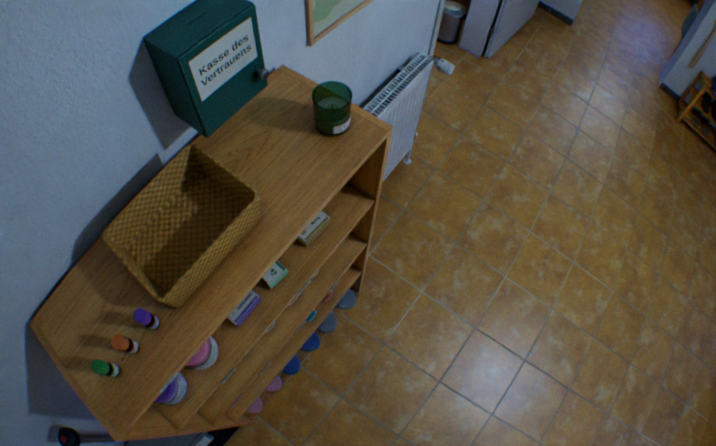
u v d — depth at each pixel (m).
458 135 2.392
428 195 2.194
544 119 2.495
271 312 0.936
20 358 0.620
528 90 2.613
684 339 1.780
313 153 0.794
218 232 0.704
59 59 0.443
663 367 1.711
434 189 2.213
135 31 0.538
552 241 2.085
